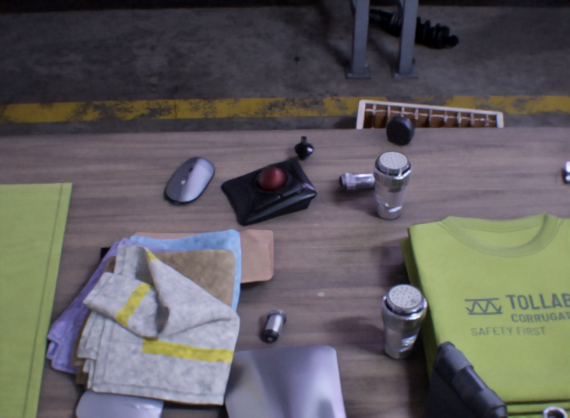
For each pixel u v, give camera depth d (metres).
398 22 3.500
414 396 1.338
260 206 1.588
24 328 1.405
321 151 1.728
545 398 1.265
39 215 1.585
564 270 1.438
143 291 1.370
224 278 1.404
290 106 3.225
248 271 1.464
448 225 1.510
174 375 1.306
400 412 1.318
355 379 1.359
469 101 3.269
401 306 1.321
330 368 1.351
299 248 1.548
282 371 1.325
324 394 1.303
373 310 1.455
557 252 1.468
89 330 1.344
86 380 1.326
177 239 1.505
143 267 1.427
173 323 1.304
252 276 1.461
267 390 1.291
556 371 1.297
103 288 1.379
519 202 1.639
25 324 1.411
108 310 1.344
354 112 3.208
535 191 1.661
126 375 1.305
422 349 1.401
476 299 1.392
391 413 1.317
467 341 1.333
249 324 1.430
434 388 1.190
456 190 1.658
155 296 1.363
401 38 3.293
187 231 1.571
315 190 1.605
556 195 1.654
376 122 3.034
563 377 1.285
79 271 1.501
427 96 3.284
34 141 1.735
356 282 1.496
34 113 3.178
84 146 1.727
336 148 1.735
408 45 3.301
